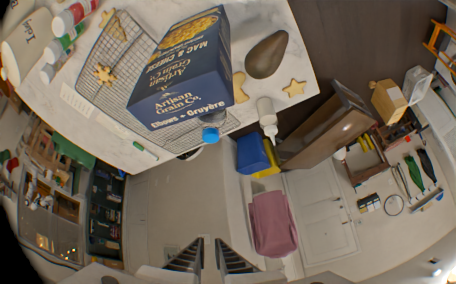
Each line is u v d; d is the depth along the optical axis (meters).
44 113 0.258
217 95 0.144
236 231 1.430
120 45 0.253
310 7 1.112
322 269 2.140
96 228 1.528
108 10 0.190
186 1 0.237
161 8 0.232
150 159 0.599
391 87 1.773
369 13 1.175
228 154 2.007
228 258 0.076
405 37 1.396
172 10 0.242
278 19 0.300
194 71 0.131
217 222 1.454
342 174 3.021
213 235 1.386
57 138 0.385
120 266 1.368
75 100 0.295
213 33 0.171
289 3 1.071
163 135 0.498
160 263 1.352
